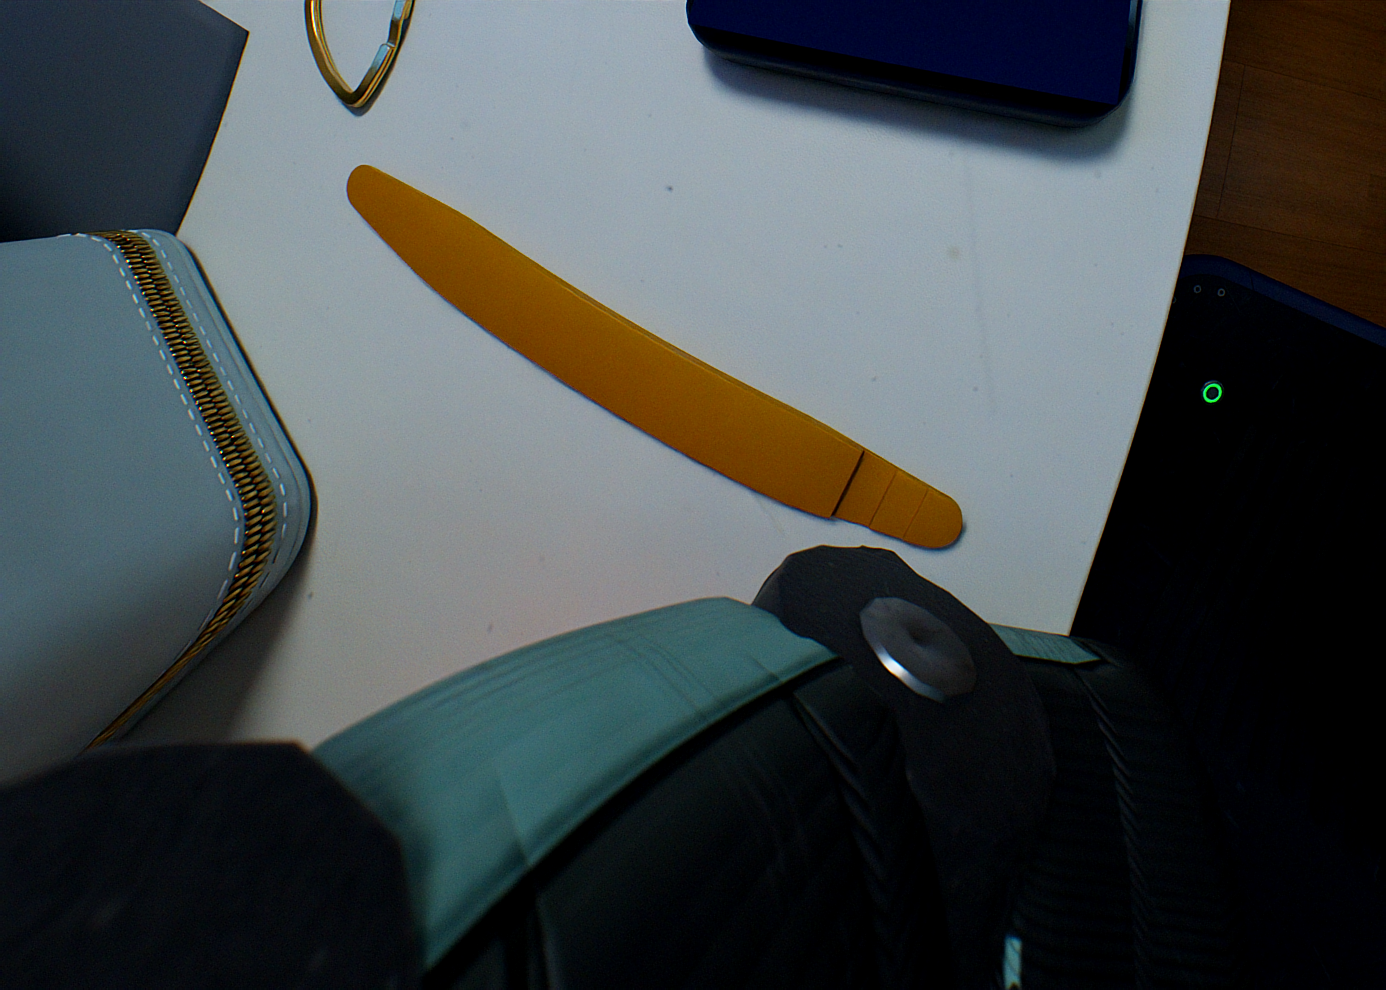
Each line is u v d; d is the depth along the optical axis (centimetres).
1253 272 57.2
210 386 10.4
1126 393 10.8
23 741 7.8
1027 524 10.2
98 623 8.1
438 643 9.9
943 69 11.4
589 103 12.7
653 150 12.4
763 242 11.8
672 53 12.9
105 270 10.5
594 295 11.7
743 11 11.8
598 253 11.9
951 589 9.9
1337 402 52.8
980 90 11.3
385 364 11.3
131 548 8.5
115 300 10.3
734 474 10.3
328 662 9.9
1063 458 10.5
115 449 9.1
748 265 11.7
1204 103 12.1
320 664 9.9
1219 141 85.7
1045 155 12.0
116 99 13.1
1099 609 49.2
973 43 11.5
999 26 11.5
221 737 9.8
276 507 10.0
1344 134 84.6
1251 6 90.3
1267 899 43.4
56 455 8.7
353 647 9.9
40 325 9.5
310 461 10.8
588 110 12.6
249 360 11.4
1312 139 84.8
